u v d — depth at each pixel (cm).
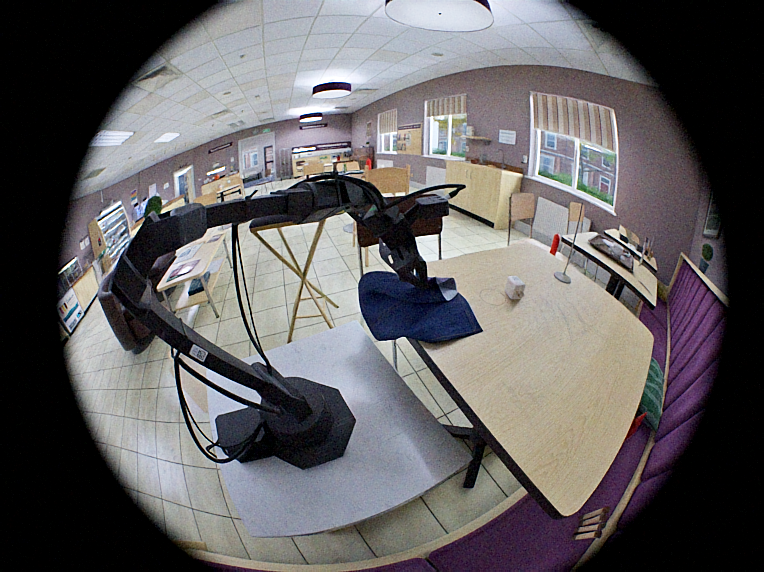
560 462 18.8
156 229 9.4
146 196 419.1
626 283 63.5
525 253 75.1
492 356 38.0
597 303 50.0
